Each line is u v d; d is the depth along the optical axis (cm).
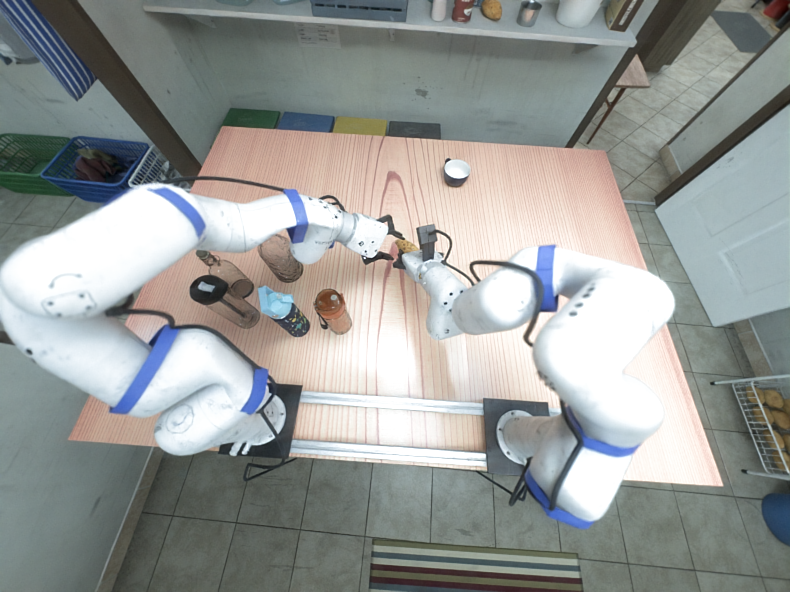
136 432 74.3
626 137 248.1
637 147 242.7
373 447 71.5
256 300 90.9
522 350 86.0
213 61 147.3
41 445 90.5
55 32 95.1
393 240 101.9
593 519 35.7
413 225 104.9
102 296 29.7
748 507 135.6
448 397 79.8
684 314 177.6
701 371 162.8
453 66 139.7
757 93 174.2
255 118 159.1
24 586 89.2
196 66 139.2
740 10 357.4
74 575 103.8
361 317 89.3
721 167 168.9
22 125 194.8
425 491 135.5
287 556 124.2
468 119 163.4
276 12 107.0
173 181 46.9
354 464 139.5
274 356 83.5
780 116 143.0
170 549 124.3
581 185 115.4
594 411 26.7
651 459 74.4
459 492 135.7
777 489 139.0
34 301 26.3
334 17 106.0
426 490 135.7
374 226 71.1
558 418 41.5
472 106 156.5
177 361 39.7
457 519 131.2
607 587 122.3
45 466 92.1
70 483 99.9
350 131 156.3
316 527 128.8
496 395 80.3
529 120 160.7
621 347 27.2
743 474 141.4
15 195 205.3
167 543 125.1
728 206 165.9
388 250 100.0
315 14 105.6
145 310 34.9
